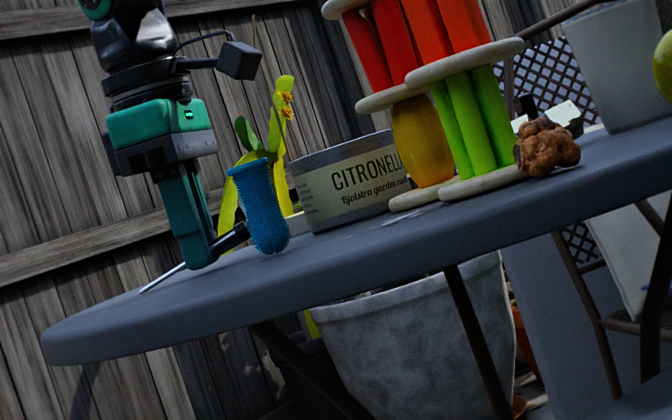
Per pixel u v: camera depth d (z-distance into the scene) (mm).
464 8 675
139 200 3075
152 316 616
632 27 865
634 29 866
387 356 2618
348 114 3836
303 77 3718
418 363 2603
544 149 618
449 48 694
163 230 3061
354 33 791
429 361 2600
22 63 2889
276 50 3646
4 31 2826
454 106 684
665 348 1766
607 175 551
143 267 3032
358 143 848
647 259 1448
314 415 3089
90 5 832
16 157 2813
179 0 3313
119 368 2897
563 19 1648
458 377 2618
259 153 3097
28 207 2810
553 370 1815
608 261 1478
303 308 568
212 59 824
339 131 3792
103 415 2830
